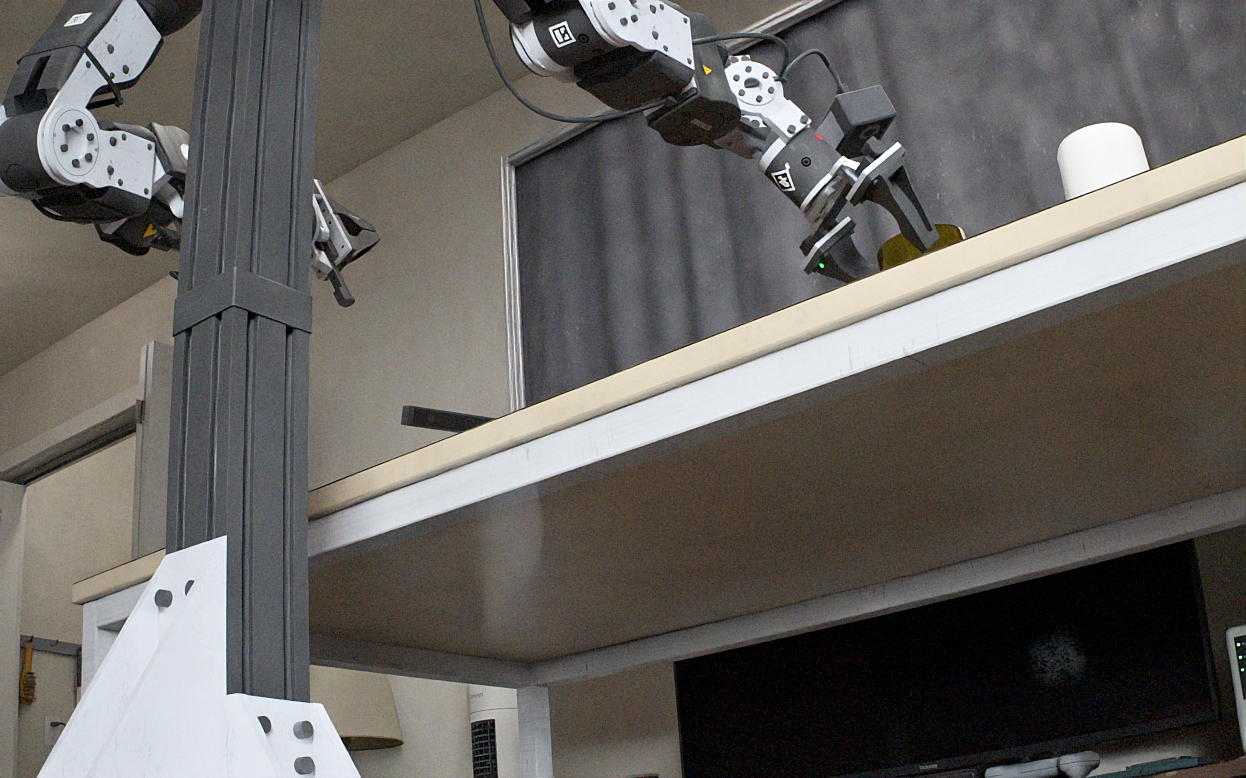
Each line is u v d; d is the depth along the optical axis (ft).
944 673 7.042
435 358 11.129
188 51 10.486
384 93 11.349
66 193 3.182
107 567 17.152
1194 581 6.318
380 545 3.807
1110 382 3.284
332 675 9.856
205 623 2.345
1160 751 6.862
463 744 9.962
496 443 3.414
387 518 3.682
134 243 3.457
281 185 2.788
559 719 9.462
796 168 3.625
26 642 15.726
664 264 6.567
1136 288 2.488
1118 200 2.451
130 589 4.529
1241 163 2.297
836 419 3.398
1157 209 2.417
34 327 15.033
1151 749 6.897
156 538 11.546
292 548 2.566
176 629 2.291
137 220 3.408
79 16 3.158
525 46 3.176
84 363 14.895
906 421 3.450
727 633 5.620
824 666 7.500
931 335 2.702
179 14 3.394
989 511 4.350
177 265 13.948
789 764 7.481
